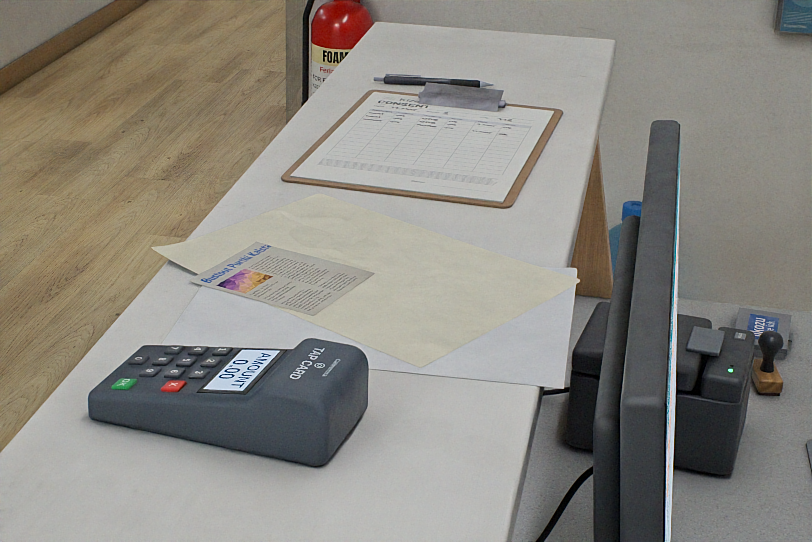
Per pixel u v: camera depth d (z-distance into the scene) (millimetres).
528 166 1437
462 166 1427
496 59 1811
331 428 902
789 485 1585
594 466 947
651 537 856
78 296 3708
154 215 4236
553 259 1230
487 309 1132
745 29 3255
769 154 3357
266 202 1333
